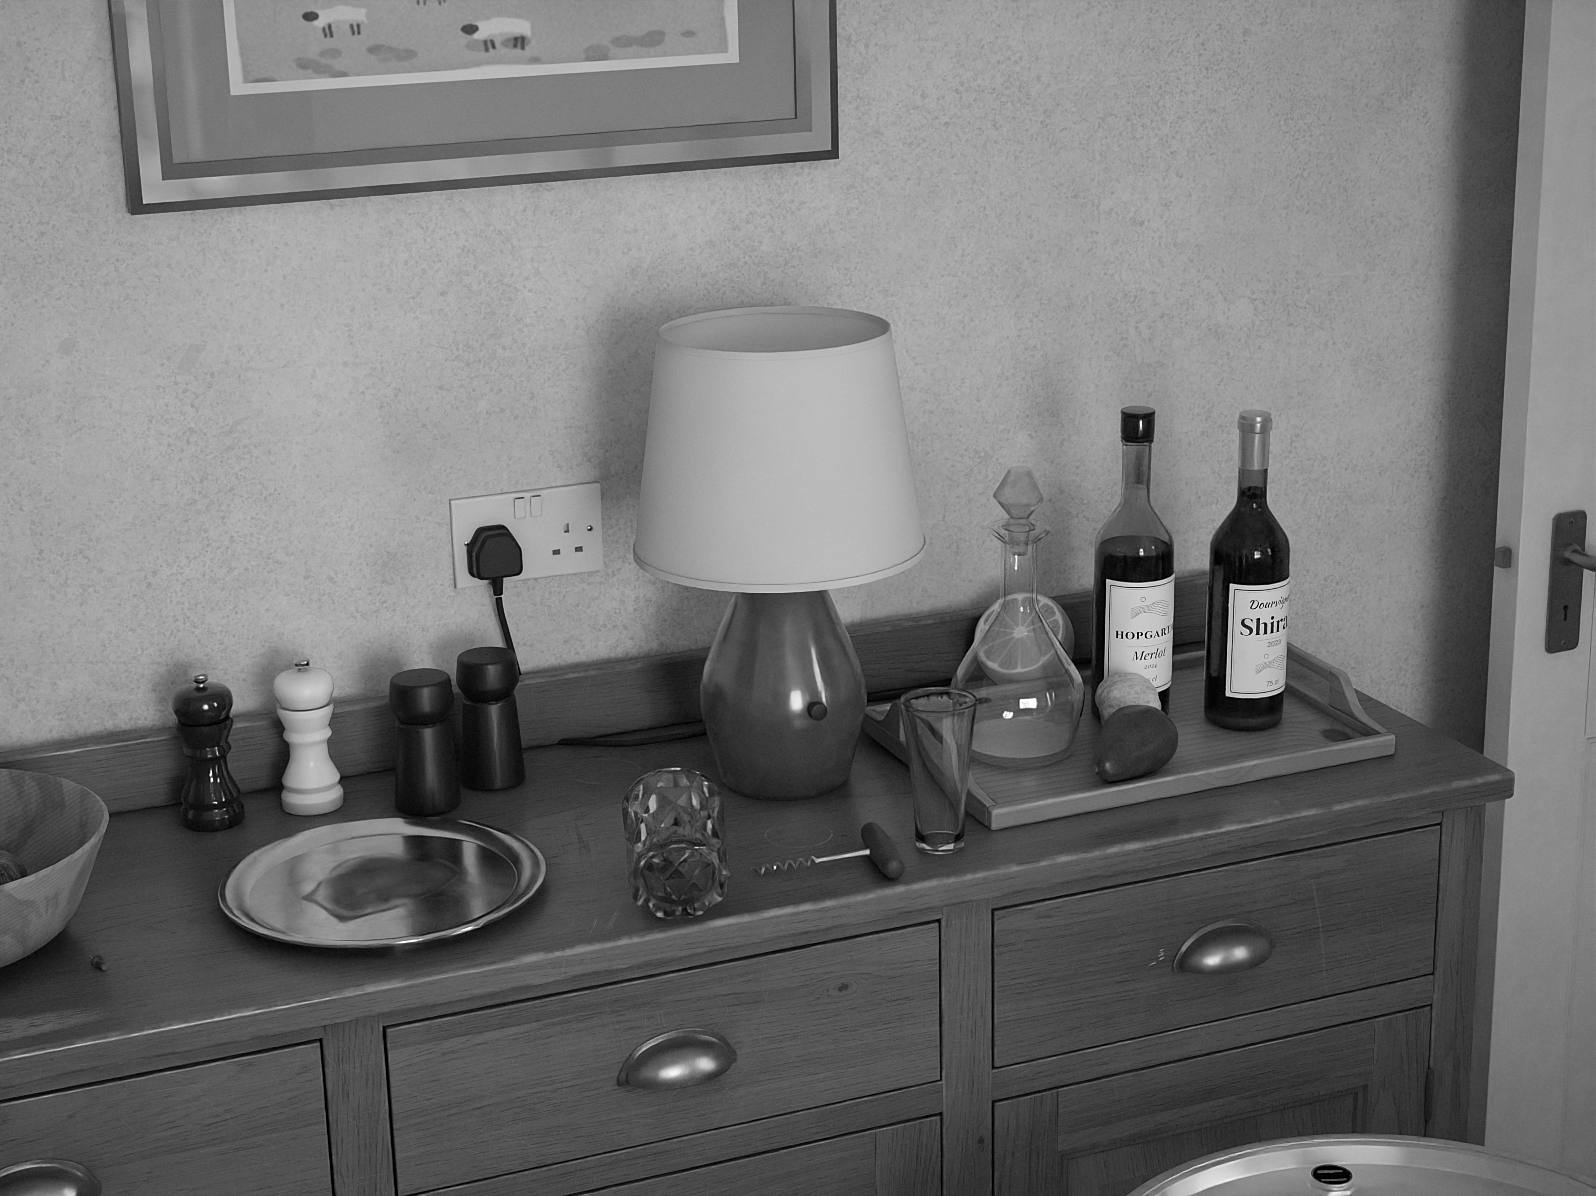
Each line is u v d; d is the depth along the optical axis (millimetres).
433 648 2529
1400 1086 2515
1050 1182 2387
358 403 2438
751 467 2257
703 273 2533
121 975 2086
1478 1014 2894
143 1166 2051
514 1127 2165
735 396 2251
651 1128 2214
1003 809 2326
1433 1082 2522
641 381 2538
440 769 2383
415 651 2523
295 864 2274
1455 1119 2552
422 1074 2121
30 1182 2002
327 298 2402
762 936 2181
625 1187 2220
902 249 2605
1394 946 2467
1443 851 2459
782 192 2542
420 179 2382
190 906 2211
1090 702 2601
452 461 2487
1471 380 2906
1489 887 2845
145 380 2359
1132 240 2700
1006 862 2262
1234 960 2366
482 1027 2130
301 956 2112
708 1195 2253
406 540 2491
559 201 2460
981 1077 2328
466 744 2443
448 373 2463
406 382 2450
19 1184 2000
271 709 2484
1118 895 2332
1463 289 2870
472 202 2429
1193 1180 2088
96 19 2263
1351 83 2749
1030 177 2638
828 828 2343
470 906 2182
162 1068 2037
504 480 2512
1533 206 2626
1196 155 2702
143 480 2382
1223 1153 2111
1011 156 2624
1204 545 2830
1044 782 2409
